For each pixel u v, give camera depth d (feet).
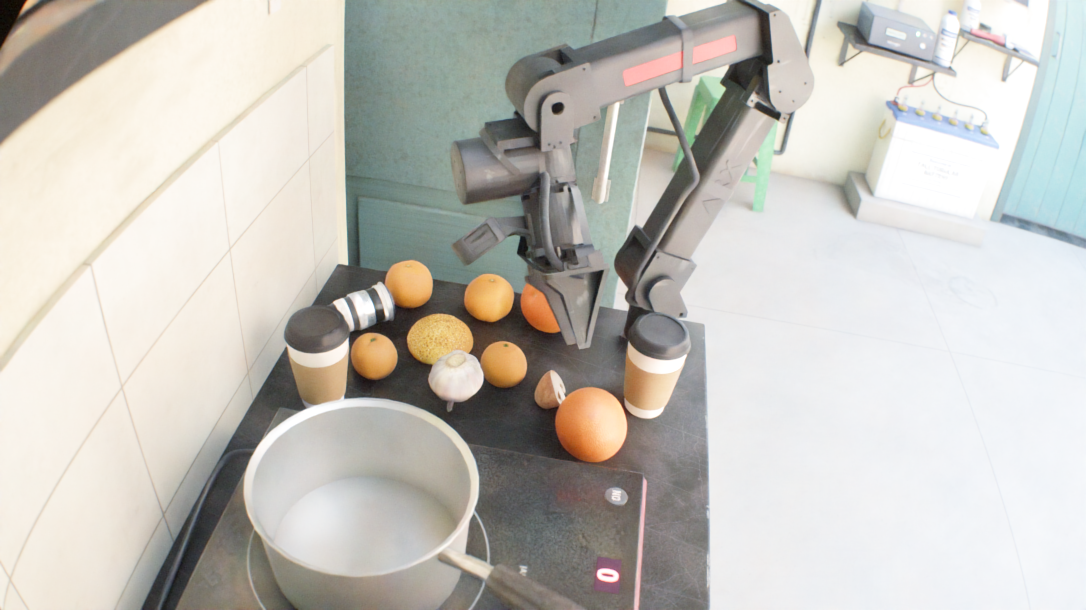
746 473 6.614
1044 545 6.140
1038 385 8.116
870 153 11.223
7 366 1.285
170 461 2.102
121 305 1.737
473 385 2.623
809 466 6.753
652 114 11.363
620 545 2.139
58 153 1.398
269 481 1.932
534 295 3.083
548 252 2.371
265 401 2.692
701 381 3.061
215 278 2.247
